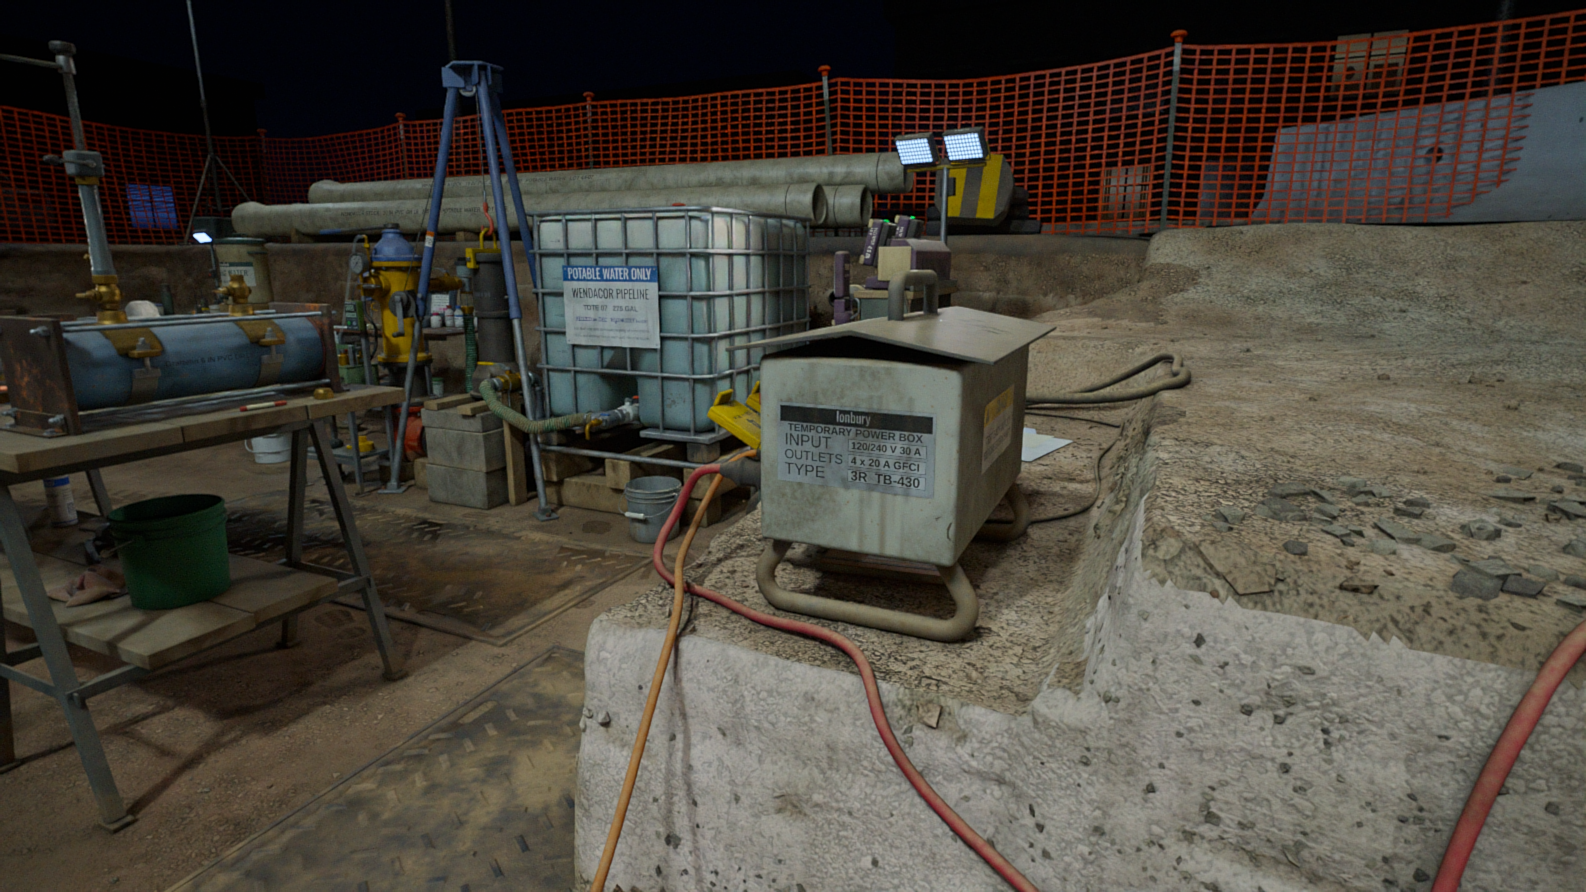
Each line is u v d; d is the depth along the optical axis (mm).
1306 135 5882
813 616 816
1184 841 551
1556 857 454
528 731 2128
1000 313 4650
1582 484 702
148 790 1900
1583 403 1075
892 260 2047
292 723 2173
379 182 7752
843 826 688
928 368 686
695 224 3461
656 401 3715
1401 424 914
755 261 3901
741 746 731
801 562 961
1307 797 507
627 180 6505
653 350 3665
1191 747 539
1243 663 515
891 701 672
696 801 748
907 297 1996
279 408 1947
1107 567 738
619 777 784
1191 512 606
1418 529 582
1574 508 619
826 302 5127
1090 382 1941
